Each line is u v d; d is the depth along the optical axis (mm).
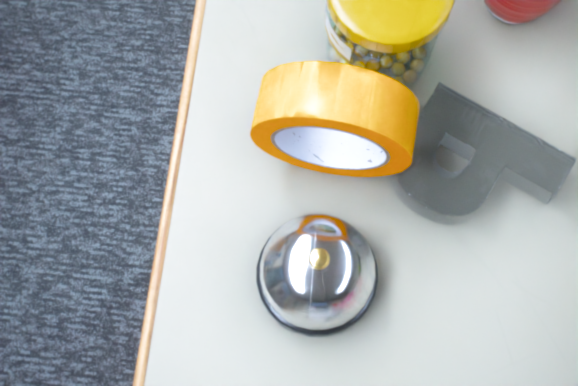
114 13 1736
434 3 559
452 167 633
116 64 1703
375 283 596
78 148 1653
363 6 559
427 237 618
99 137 1659
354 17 556
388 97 541
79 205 1620
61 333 1552
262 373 591
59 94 1686
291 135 608
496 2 633
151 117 1671
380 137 539
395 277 609
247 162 635
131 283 1577
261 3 672
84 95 1685
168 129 1663
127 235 1603
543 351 594
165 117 1671
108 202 1622
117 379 1528
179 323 601
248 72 655
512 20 651
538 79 652
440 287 607
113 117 1671
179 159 636
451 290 607
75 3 1743
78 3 1743
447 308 603
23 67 1703
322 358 593
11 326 1556
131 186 1631
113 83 1692
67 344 1546
